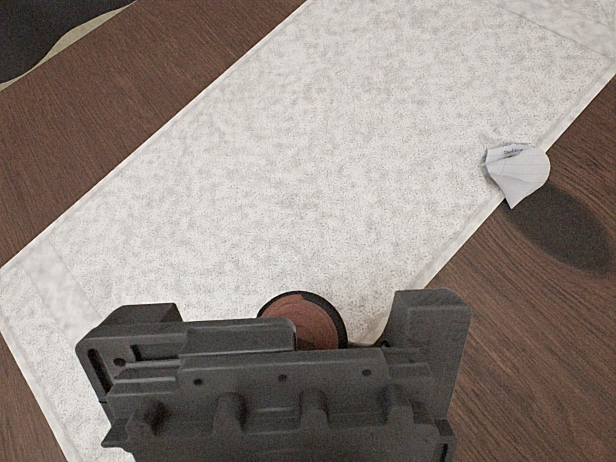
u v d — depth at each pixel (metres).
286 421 0.063
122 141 0.282
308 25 0.289
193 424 0.063
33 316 0.237
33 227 0.267
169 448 0.062
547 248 0.204
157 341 0.071
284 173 0.245
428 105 0.246
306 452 0.063
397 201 0.225
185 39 0.312
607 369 0.180
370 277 0.211
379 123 0.247
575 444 0.171
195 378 0.061
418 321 0.079
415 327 0.080
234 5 0.317
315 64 0.274
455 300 0.080
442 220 0.216
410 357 0.068
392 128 0.244
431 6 0.276
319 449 0.063
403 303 0.081
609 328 0.186
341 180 0.236
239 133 0.263
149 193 0.257
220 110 0.273
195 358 0.063
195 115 0.275
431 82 0.252
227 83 0.281
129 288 0.233
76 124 0.297
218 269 0.228
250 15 0.309
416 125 0.242
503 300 0.198
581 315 0.190
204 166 0.257
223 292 0.222
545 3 0.260
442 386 0.090
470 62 0.252
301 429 0.060
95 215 0.257
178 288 0.228
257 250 0.228
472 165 0.225
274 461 0.061
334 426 0.061
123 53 0.318
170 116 0.283
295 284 0.217
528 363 0.186
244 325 0.072
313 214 0.231
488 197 0.216
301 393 0.064
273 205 0.238
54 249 0.253
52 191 0.276
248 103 0.271
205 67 0.296
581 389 0.179
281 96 0.268
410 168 0.231
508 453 0.174
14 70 0.322
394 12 0.280
